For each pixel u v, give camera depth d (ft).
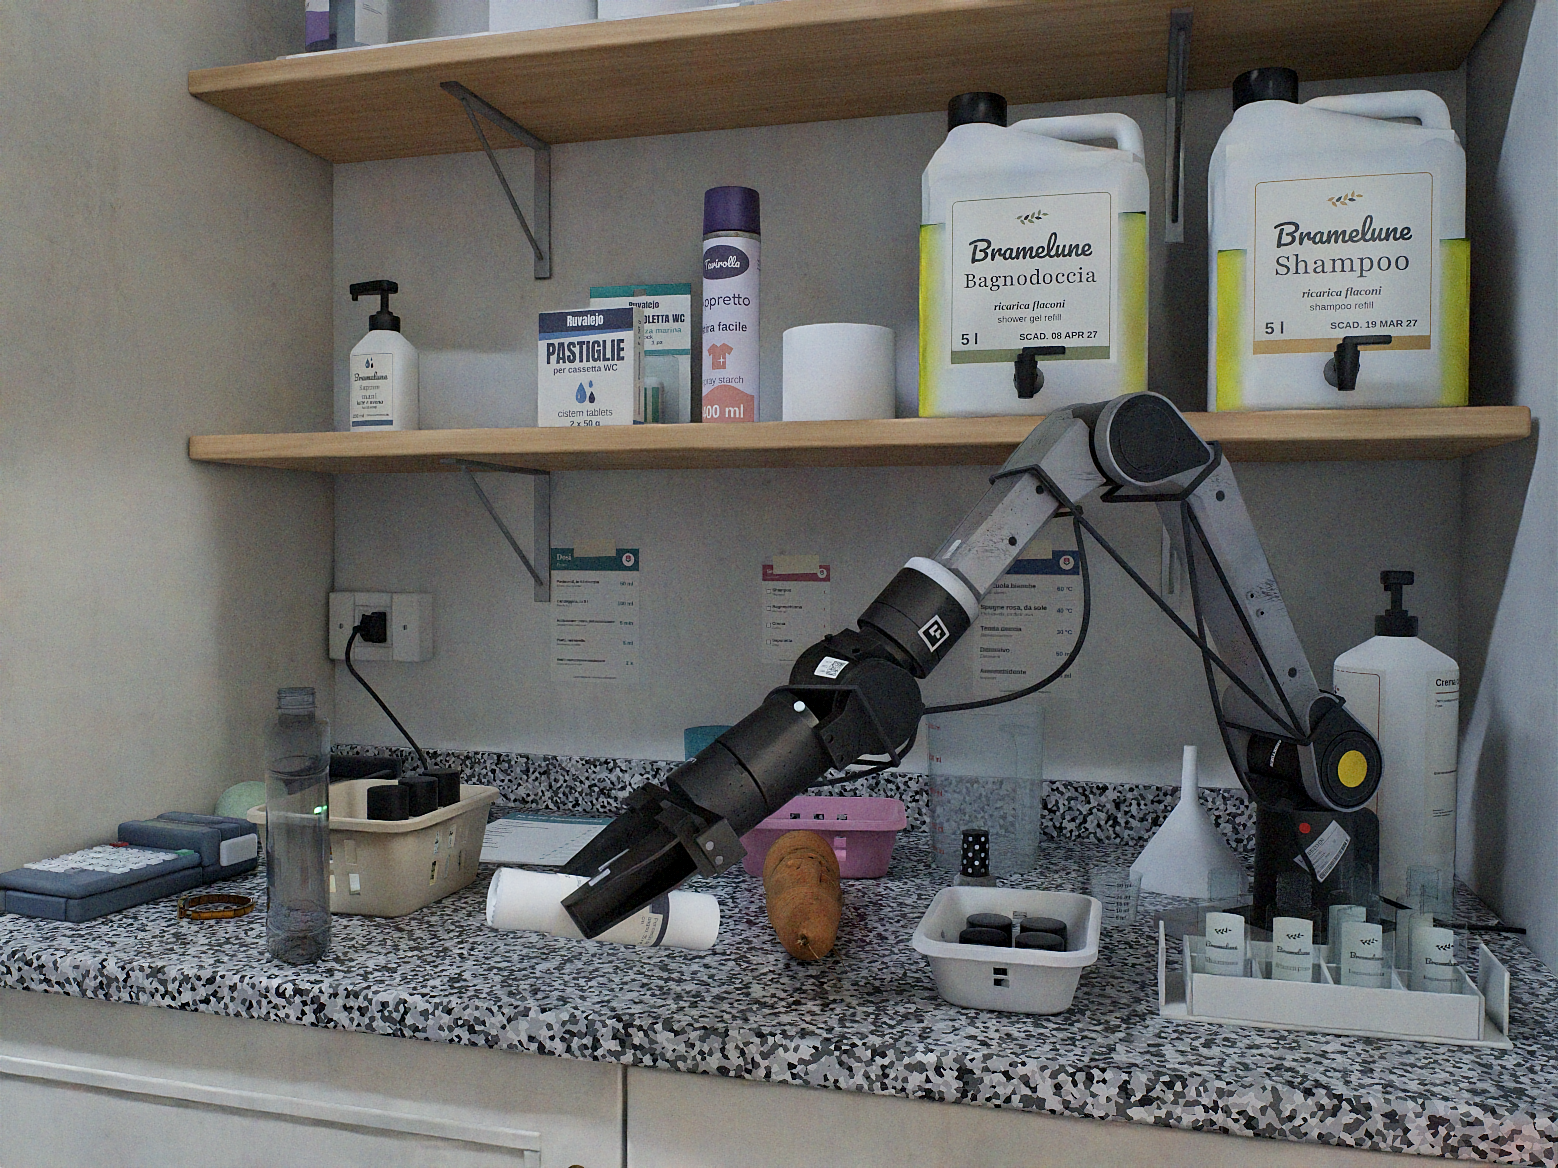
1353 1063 2.386
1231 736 3.204
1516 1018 2.614
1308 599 4.058
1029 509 2.765
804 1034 2.529
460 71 3.959
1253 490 4.093
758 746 2.556
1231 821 4.081
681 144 4.568
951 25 3.598
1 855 3.509
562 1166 2.731
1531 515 3.222
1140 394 2.762
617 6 4.023
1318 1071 2.349
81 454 3.766
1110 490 3.092
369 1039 2.847
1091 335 3.455
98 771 3.842
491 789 3.688
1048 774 4.287
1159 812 4.138
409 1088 2.824
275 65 4.057
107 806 3.877
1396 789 3.263
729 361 4.038
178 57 4.121
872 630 2.698
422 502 4.877
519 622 4.783
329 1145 2.882
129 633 3.957
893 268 4.380
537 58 3.854
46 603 3.650
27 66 3.554
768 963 2.966
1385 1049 2.453
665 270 4.596
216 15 4.288
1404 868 3.264
